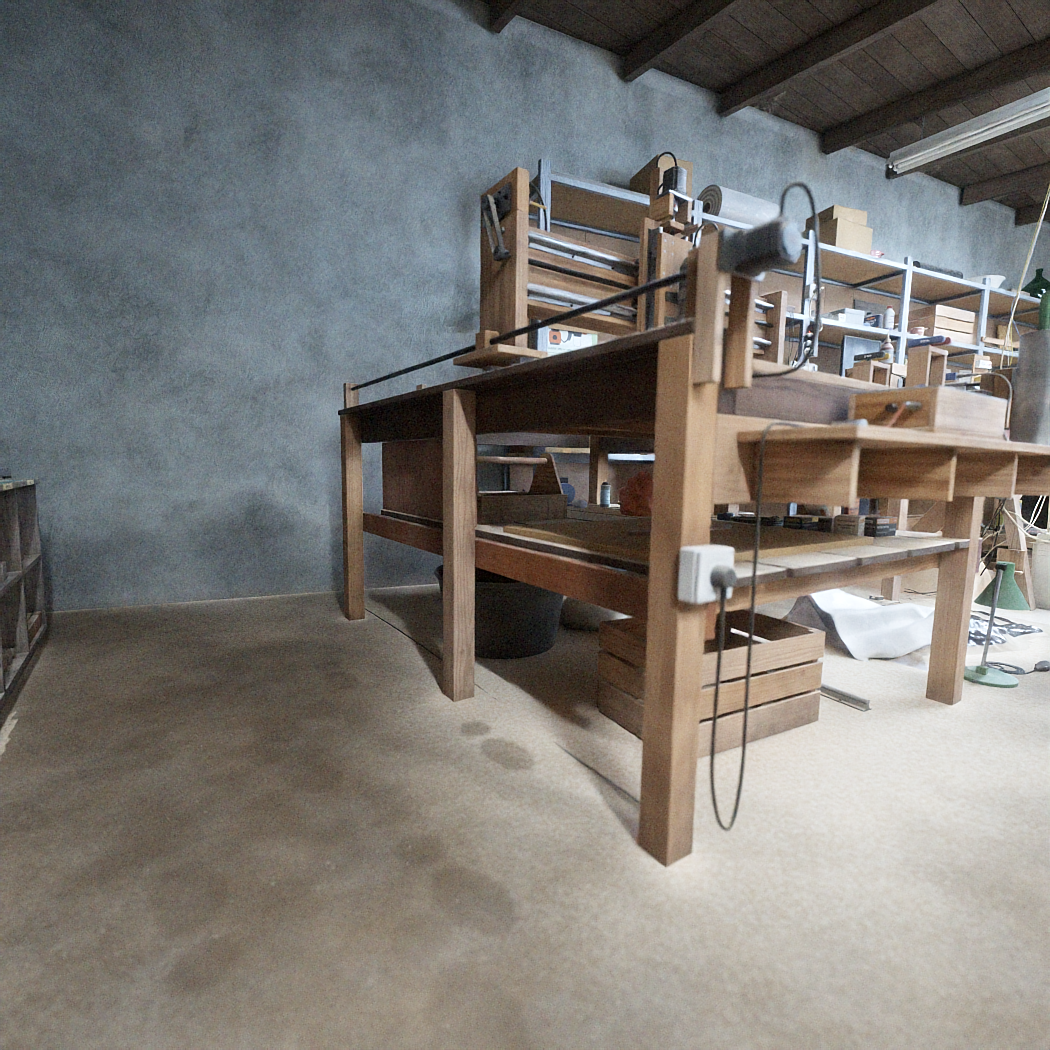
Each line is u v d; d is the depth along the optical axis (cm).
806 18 300.3
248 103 262.3
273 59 264.5
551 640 209.9
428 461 196.3
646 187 325.9
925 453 108.8
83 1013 69.8
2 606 169.7
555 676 184.6
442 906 87.6
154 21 244.8
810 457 89.7
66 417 247.6
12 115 229.5
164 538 268.0
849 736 146.0
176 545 270.4
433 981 74.8
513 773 125.9
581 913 86.7
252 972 75.7
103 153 242.7
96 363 249.9
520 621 196.8
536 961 78.1
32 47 229.7
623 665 147.3
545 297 151.6
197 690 168.7
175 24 247.9
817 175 411.0
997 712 162.2
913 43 314.3
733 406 93.8
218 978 74.8
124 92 243.3
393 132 289.5
